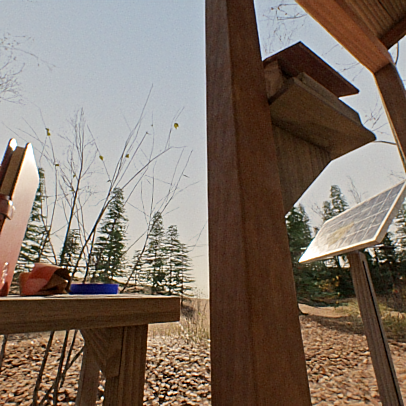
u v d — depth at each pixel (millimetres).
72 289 455
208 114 441
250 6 514
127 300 311
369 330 1549
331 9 1025
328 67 503
